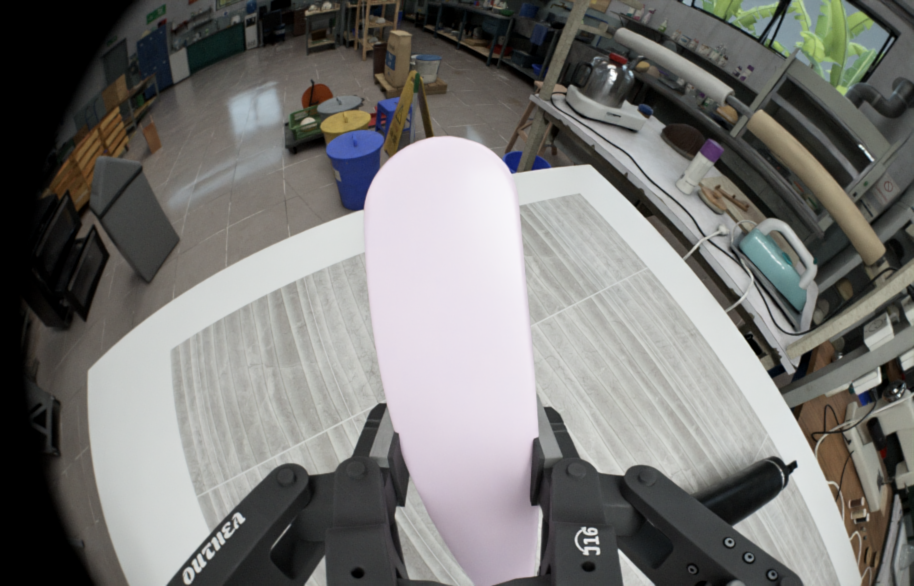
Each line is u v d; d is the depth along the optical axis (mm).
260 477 219
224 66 2051
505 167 78
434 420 79
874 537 514
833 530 412
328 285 363
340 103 1291
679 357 497
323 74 2206
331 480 58
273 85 1903
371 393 321
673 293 577
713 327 571
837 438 665
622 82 745
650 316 521
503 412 83
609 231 603
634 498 67
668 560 56
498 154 2043
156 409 169
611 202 667
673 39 1845
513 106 2603
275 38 2734
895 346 355
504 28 2777
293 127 1446
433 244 76
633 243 613
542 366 411
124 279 583
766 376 561
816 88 1049
